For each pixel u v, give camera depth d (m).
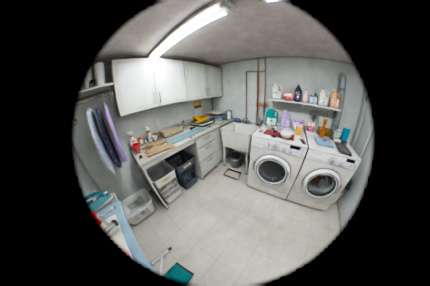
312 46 0.752
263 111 1.868
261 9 0.406
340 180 0.778
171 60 1.167
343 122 1.102
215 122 2.009
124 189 1.184
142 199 1.400
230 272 0.588
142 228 0.948
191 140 1.464
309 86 1.278
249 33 0.774
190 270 0.591
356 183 0.729
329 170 0.832
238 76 1.919
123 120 1.097
